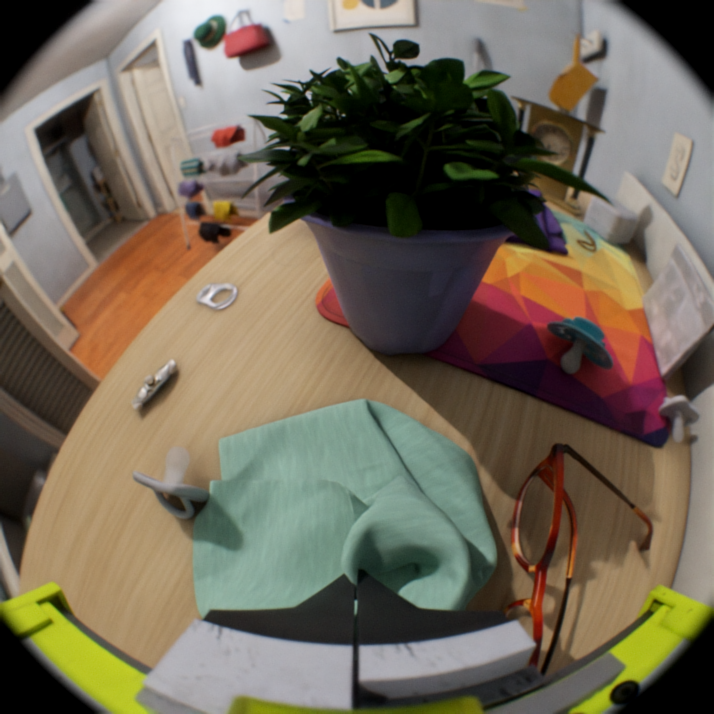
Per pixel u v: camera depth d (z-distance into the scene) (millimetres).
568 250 255
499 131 56
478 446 151
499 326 197
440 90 53
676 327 135
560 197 330
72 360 696
